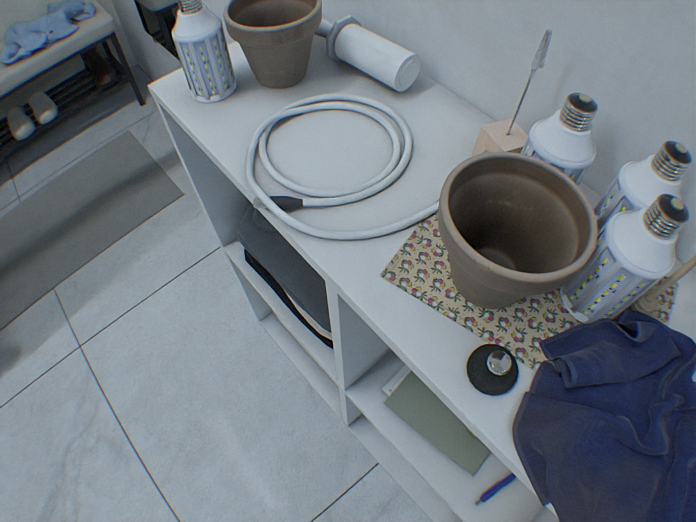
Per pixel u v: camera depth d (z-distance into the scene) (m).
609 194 0.335
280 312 0.783
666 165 0.278
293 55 0.463
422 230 0.398
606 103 0.357
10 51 1.222
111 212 1.418
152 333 1.193
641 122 0.339
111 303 1.242
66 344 1.170
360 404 0.696
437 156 0.449
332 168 0.440
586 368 0.304
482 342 0.342
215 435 1.048
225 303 1.243
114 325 1.205
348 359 0.583
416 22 0.481
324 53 0.551
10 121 1.432
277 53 0.451
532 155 0.341
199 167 0.672
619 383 0.312
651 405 0.295
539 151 0.329
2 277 1.285
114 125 1.669
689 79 0.281
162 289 1.267
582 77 0.361
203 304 1.241
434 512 0.935
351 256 0.386
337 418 1.073
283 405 1.090
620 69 0.326
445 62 0.487
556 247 0.317
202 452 1.025
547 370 0.324
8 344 1.164
